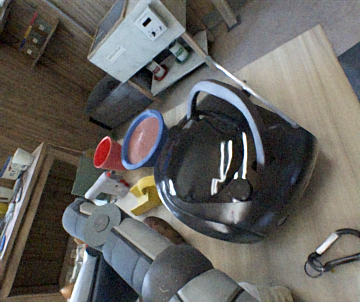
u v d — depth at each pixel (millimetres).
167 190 375
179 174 355
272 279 318
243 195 274
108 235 72
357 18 1201
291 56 434
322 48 394
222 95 298
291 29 1488
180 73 1996
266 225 275
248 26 1811
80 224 82
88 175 722
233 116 335
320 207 309
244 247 363
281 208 270
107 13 1897
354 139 310
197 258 58
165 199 371
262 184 275
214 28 2156
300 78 403
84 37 2300
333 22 1291
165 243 65
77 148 2645
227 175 299
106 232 73
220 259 384
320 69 382
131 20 1493
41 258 2029
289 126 283
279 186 269
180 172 355
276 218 272
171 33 1574
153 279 55
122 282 105
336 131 330
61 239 2206
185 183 340
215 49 2016
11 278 1415
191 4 1983
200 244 424
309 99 377
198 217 315
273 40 1565
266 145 267
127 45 1669
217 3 1779
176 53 1950
